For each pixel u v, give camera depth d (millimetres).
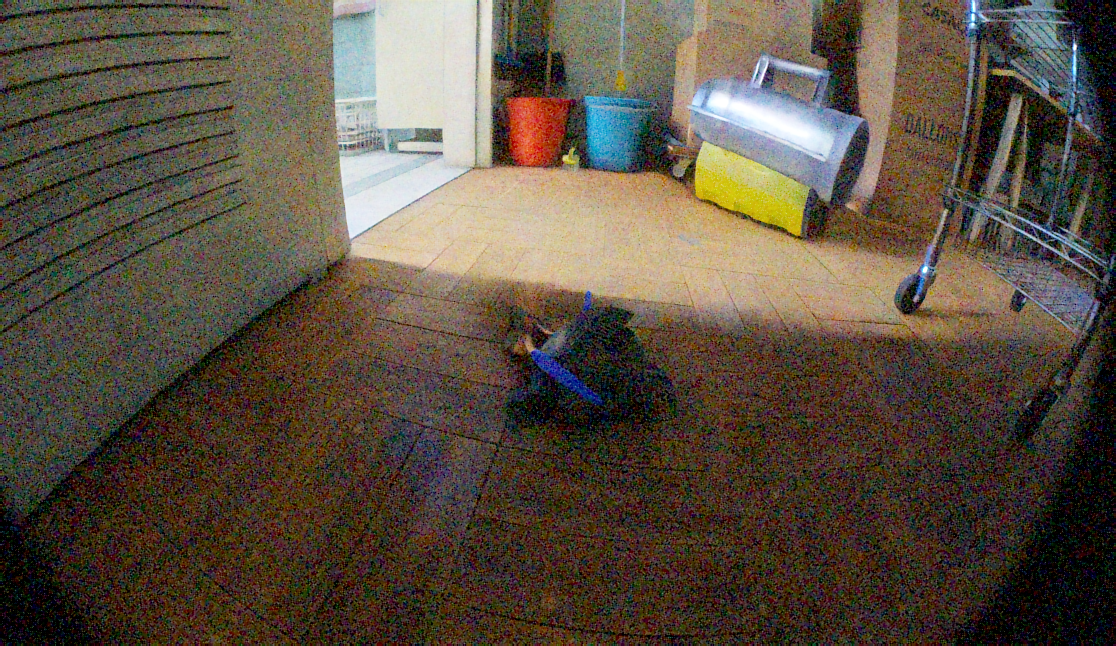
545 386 325
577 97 1699
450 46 1177
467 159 1328
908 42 743
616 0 1475
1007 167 1088
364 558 186
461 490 249
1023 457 138
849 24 1024
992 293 494
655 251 685
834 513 195
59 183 152
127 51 189
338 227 582
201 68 283
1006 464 147
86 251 187
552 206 924
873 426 267
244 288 396
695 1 1232
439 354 401
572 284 561
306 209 501
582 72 1646
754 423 302
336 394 329
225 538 167
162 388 268
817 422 290
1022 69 813
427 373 372
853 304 497
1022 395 212
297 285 496
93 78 164
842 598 128
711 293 541
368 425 299
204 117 304
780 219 809
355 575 172
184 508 174
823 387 334
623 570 188
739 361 390
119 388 215
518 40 1646
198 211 315
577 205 939
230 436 254
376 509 224
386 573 178
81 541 95
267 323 422
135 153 227
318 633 128
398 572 181
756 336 434
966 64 670
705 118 935
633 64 1579
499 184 1114
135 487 168
